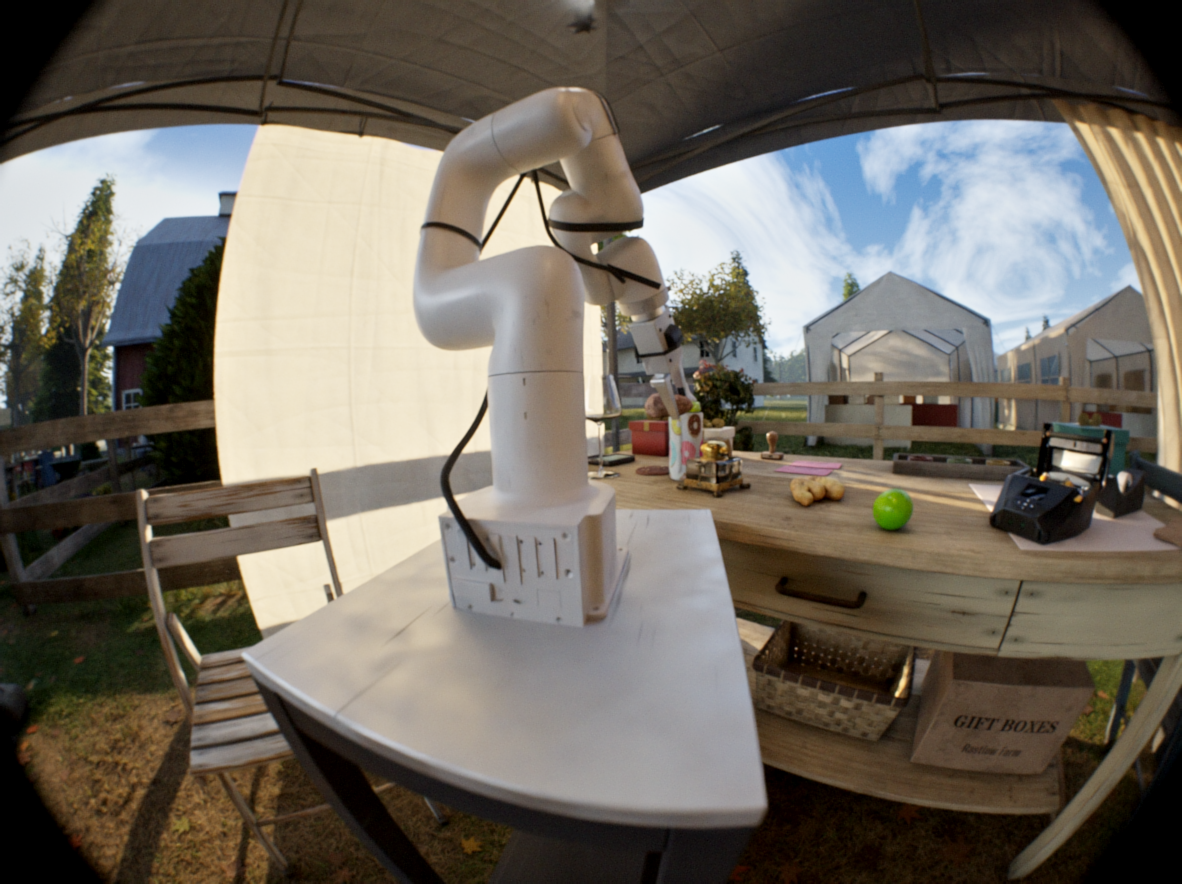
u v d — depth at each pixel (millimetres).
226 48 329
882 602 389
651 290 509
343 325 927
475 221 357
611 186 403
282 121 647
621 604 271
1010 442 2168
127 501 924
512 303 270
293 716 151
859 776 437
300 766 567
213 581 1292
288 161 702
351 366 960
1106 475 200
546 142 300
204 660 420
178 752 362
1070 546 203
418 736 133
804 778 609
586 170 388
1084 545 188
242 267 679
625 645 218
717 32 770
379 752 128
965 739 338
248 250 682
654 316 542
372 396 1019
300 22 417
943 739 374
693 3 683
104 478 1553
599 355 1669
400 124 936
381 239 980
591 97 321
